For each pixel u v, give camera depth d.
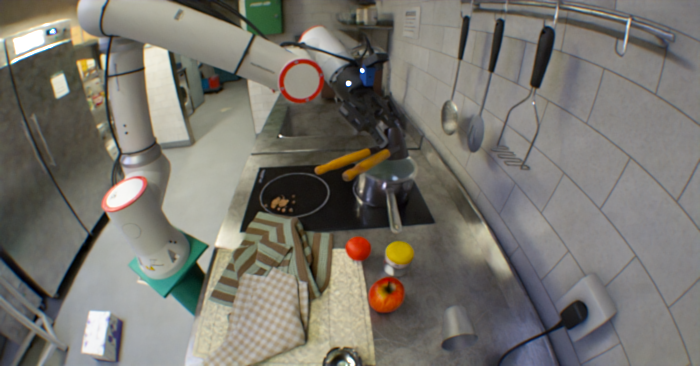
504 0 0.333
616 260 0.191
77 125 1.279
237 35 0.308
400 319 0.424
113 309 1.067
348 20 1.607
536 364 0.288
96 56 1.855
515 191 0.455
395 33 1.172
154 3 0.220
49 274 0.871
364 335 0.397
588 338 0.205
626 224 0.181
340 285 0.487
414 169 0.663
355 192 0.735
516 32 0.369
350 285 0.487
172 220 1.808
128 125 0.388
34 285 0.764
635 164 0.166
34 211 0.820
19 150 0.671
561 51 0.270
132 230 0.371
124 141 0.402
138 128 0.409
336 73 0.455
